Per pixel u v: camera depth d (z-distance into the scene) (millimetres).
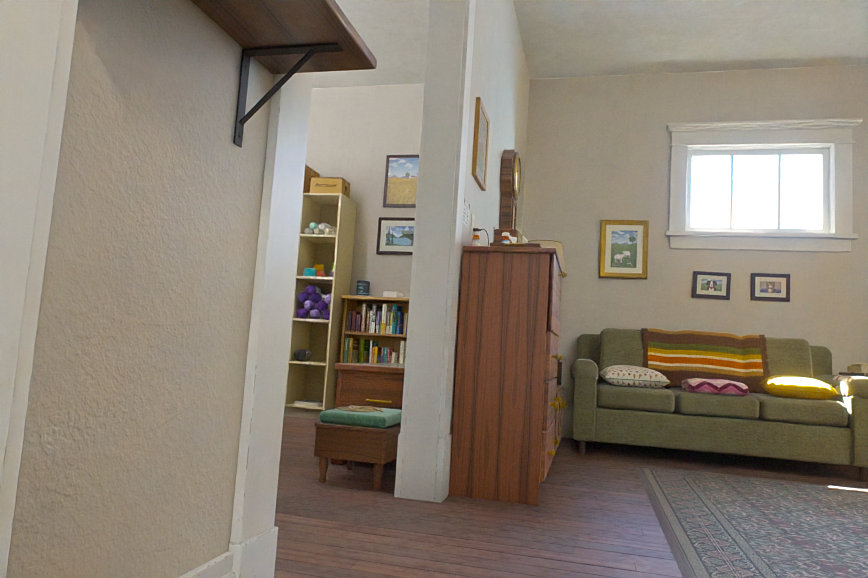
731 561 1958
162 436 885
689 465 3886
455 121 2667
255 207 1104
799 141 4729
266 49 1032
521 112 4842
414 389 2579
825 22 4175
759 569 1897
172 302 895
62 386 713
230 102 1017
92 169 744
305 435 4108
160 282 869
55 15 529
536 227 5151
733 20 4221
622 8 4164
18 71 498
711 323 4754
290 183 1184
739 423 3855
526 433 2599
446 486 2591
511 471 2597
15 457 514
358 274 5476
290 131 1176
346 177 5606
